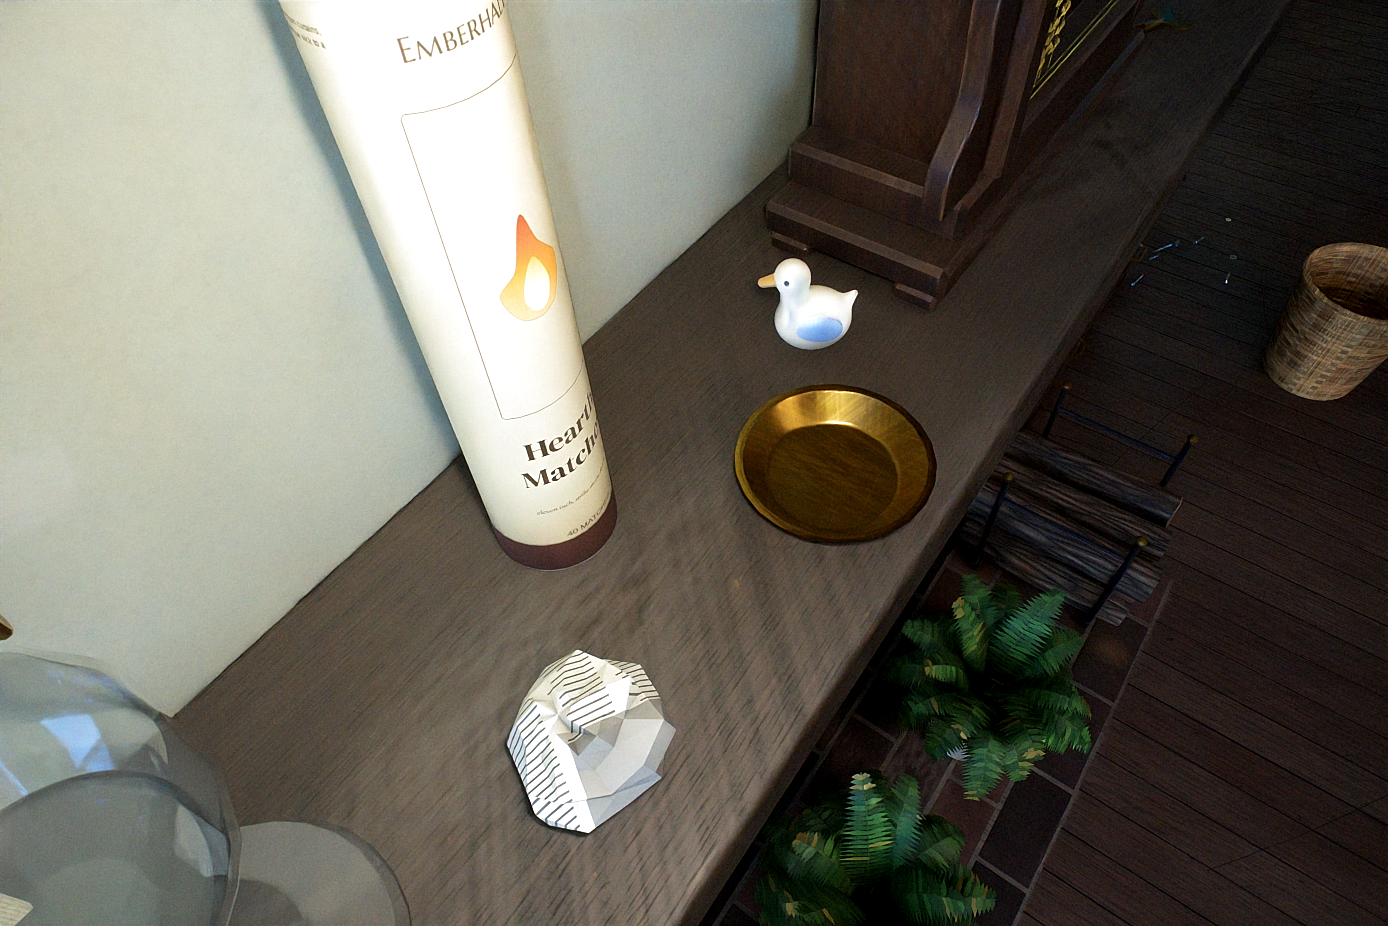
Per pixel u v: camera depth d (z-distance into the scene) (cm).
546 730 32.3
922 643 146.0
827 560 41.9
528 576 42.1
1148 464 203.7
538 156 27.7
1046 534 164.6
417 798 35.9
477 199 25.8
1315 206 258.2
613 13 41.6
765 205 59.0
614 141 46.0
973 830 155.9
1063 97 52.4
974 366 49.2
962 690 151.9
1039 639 144.1
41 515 29.9
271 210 31.7
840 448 45.5
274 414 36.0
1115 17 55.4
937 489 44.2
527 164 26.7
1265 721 166.0
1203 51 68.6
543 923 32.8
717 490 44.7
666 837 34.5
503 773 36.3
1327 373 205.0
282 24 29.0
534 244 28.5
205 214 29.8
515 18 36.9
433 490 45.5
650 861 34.0
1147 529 166.2
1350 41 313.6
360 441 40.7
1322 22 322.5
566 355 32.8
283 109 30.4
